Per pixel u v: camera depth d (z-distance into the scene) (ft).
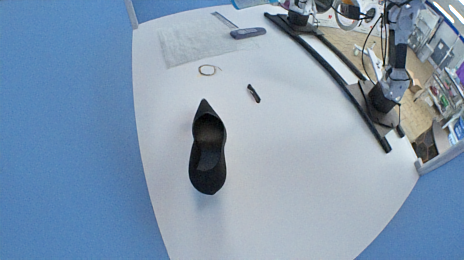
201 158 1.027
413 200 0.859
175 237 0.970
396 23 0.592
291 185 1.125
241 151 1.235
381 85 1.219
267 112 1.388
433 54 9.188
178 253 0.924
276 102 1.438
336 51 1.850
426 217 0.522
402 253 0.482
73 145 0.438
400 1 0.488
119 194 0.673
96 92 0.703
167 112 1.380
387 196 1.045
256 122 1.343
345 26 6.084
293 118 1.368
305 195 1.092
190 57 1.703
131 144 1.070
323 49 1.911
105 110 0.780
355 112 1.432
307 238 0.960
